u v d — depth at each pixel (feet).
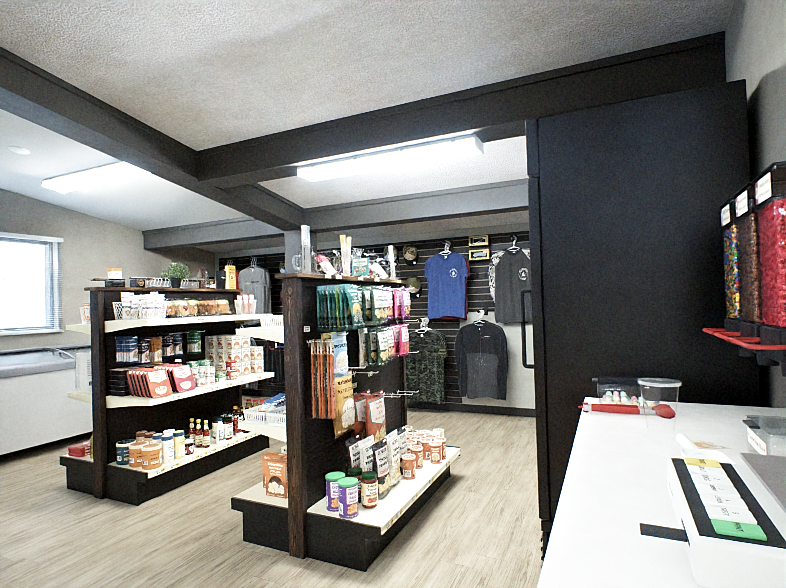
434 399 16.325
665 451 3.358
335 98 8.873
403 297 10.626
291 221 14.724
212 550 7.756
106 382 10.192
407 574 6.914
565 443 6.114
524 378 15.944
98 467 10.025
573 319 6.075
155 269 19.203
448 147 8.916
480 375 15.648
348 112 9.352
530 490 9.803
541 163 6.251
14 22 7.102
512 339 16.121
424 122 8.842
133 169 12.057
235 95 8.886
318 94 8.760
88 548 7.927
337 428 8.121
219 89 8.706
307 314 7.822
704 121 5.460
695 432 3.792
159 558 7.550
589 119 5.997
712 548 1.699
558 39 7.077
